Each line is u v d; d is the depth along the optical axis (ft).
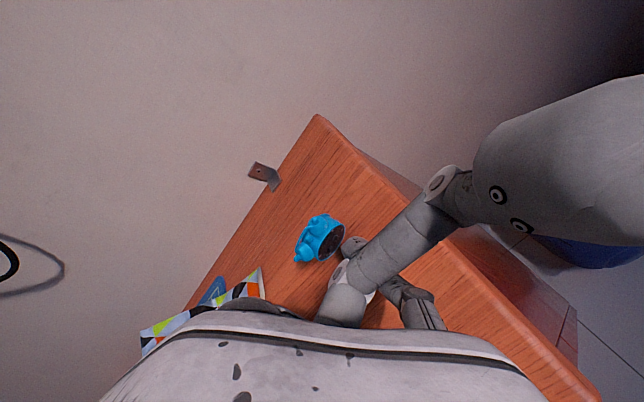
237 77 0.883
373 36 0.991
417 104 1.330
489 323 0.497
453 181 0.205
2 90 0.666
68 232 0.991
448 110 1.465
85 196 0.929
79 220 0.978
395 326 0.627
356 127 1.258
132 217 1.065
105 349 1.580
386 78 1.144
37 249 0.983
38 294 1.117
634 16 1.628
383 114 1.276
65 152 0.814
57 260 1.049
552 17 1.329
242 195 1.236
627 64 2.008
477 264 0.869
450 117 1.514
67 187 0.884
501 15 1.183
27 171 0.805
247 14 0.779
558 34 1.436
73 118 0.766
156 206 1.078
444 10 1.045
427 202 0.225
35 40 0.633
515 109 1.754
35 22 0.615
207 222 1.255
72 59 0.683
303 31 0.875
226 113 0.947
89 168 0.874
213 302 1.218
